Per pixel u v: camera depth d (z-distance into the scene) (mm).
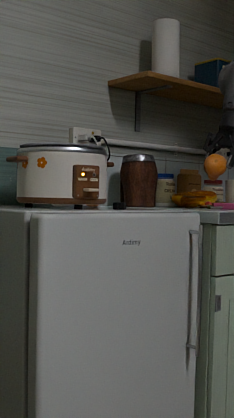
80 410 1095
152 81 1717
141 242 1205
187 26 2083
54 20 1665
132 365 1192
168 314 1268
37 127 1630
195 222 1329
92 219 1110
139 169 1678
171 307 1275
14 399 1104
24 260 1077
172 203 1813
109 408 1148
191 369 1328
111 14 1821
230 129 1480
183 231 1299
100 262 1126
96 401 1124
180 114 2060
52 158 1251
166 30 1782
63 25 1688
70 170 1255
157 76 1670
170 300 1272
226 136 1473
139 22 1910
